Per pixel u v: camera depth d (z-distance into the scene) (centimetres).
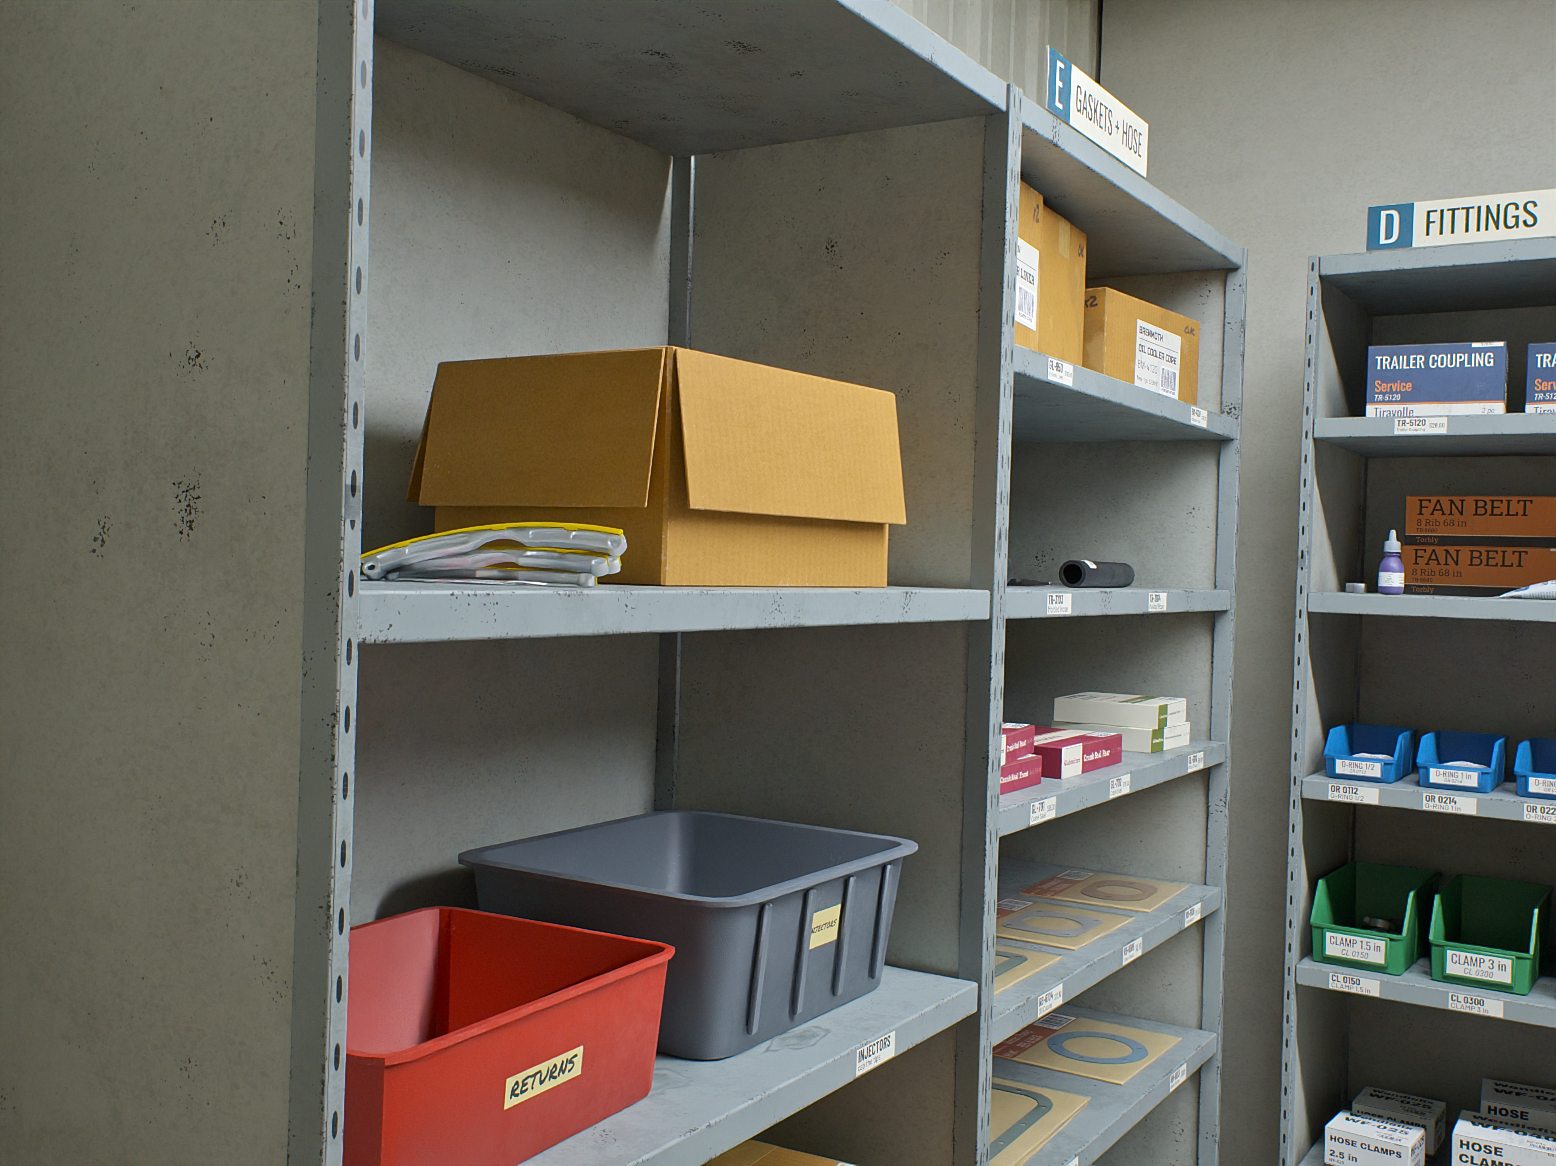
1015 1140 190.9
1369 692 282.2
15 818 103.0
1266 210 295.2
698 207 183.9
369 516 145.9
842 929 149.2
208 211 93.0
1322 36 290.0
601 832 165.2
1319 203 290.0
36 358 102.1
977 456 163.7
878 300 170.9
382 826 148.6
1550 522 252.3
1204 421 225.6
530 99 163.4
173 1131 94.1
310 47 88.4
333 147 86.4
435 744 154.3
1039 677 258.2
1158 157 306.5
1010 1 278.8
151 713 95.6
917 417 168.2
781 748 177.3
